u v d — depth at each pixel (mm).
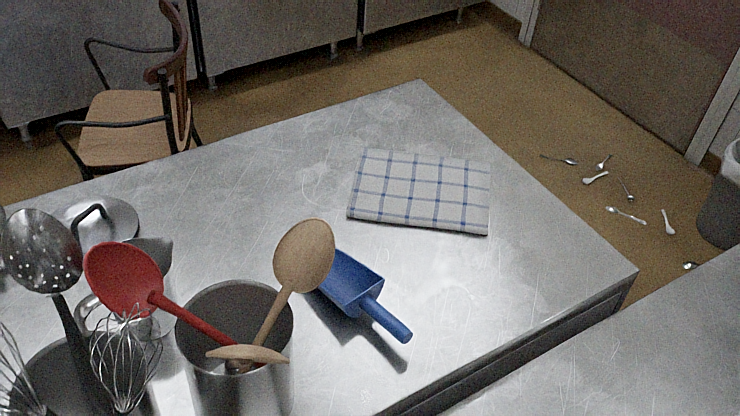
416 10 3067
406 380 887
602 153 2713
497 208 1133
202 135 2637
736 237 2303
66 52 2323
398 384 882
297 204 1110
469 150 1239
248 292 799
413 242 1065
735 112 2475
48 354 713
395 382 884
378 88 2943
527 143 2730
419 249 1055
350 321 949
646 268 2282
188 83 2879
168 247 891
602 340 1015
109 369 774
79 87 2425
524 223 1111
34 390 616
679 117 2679
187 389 859
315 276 738
